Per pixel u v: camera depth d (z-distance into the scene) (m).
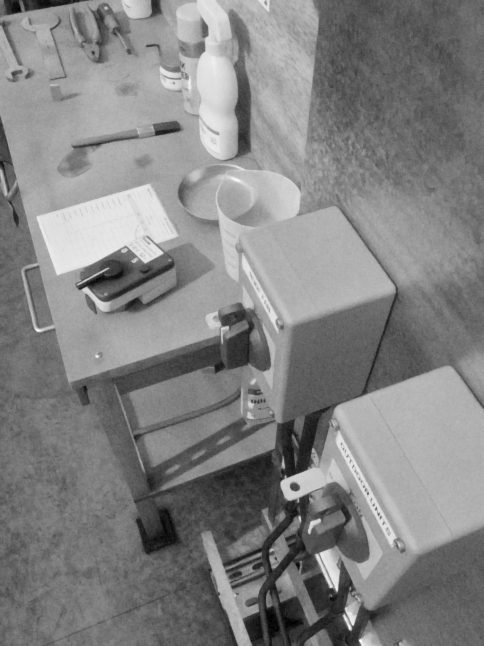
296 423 0.786
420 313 0.397
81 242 0.988
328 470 0.407
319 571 1.340
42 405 1.710
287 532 1.492
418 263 0.381
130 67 1.309
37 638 1.350
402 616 0.616
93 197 1.055
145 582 1.422
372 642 0.827
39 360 1.802
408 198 0.369
